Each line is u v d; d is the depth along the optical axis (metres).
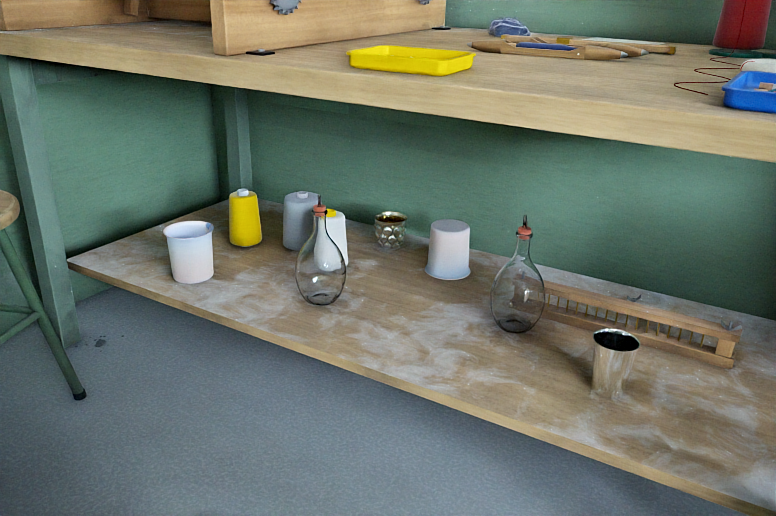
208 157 2.171
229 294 1.485
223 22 1.014
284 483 1.233
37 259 1.564
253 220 1.706
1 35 1.268
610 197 1.578
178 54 1.050
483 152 1.707
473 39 1.363
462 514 1.173
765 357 1.293
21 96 1.410
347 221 1.924
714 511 1.193
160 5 1.528
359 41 1.277
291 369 1.579
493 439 1.361
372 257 1.692
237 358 1.617
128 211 1.947
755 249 1.453
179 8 1.502
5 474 1.238
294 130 1.999
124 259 1.646
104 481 1.227
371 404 1.460
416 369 1.227
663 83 0.881
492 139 1.683
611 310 1.457
